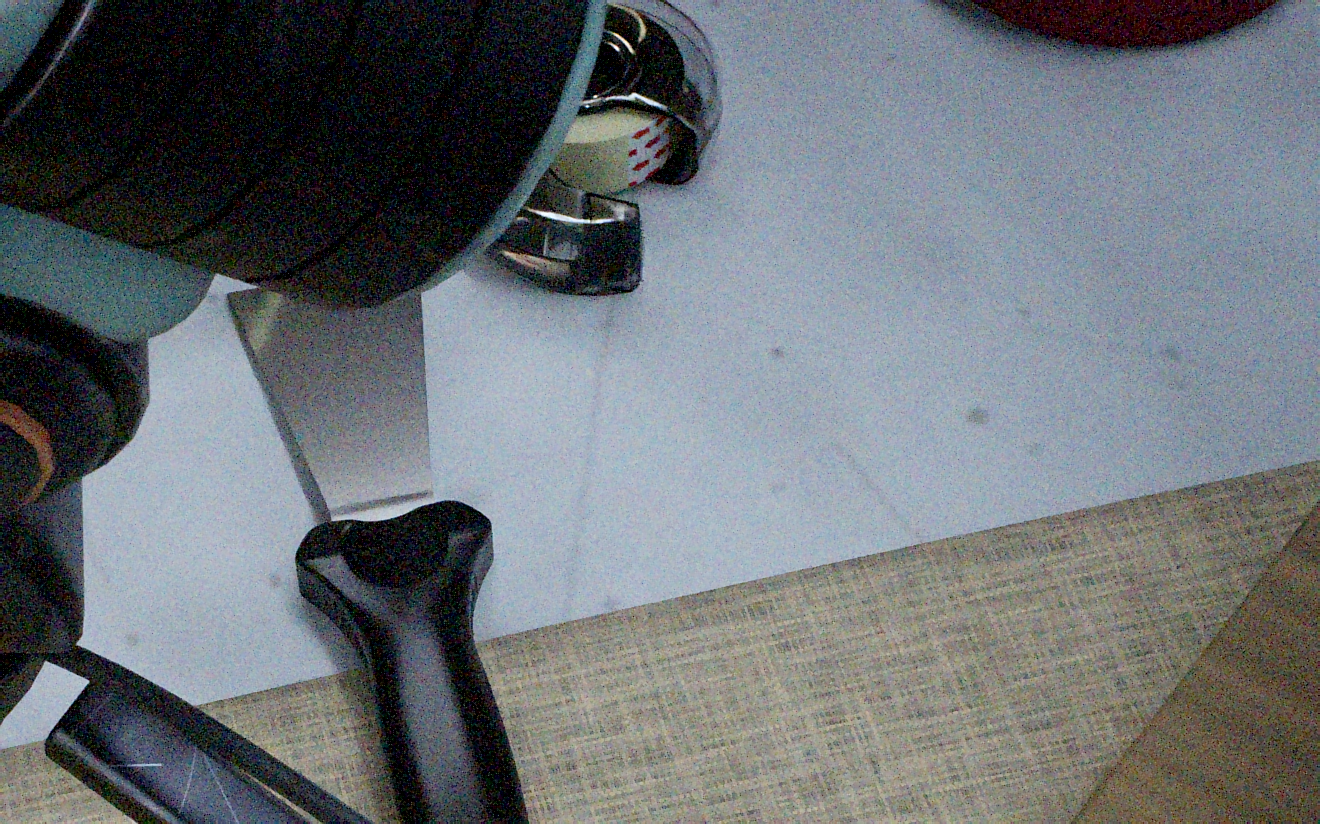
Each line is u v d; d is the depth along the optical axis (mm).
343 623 753
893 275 819
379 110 262
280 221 269
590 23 271
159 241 276
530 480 787
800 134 851
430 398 805
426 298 825
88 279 290
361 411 796
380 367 805
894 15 876
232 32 252
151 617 770
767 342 809
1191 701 715
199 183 263
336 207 269
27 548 344
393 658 733
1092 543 763
